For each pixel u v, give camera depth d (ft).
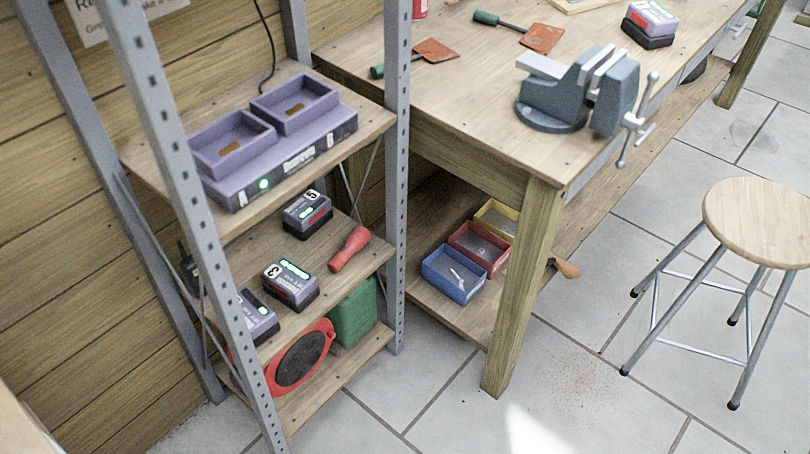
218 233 3.044
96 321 4.064
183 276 4.528
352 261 4.621
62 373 4.058
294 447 5.336
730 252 7.010
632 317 6.358
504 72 4.221
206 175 3.123
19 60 2.858
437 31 4.593
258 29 3.901
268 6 3.868
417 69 4.227
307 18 4.194
